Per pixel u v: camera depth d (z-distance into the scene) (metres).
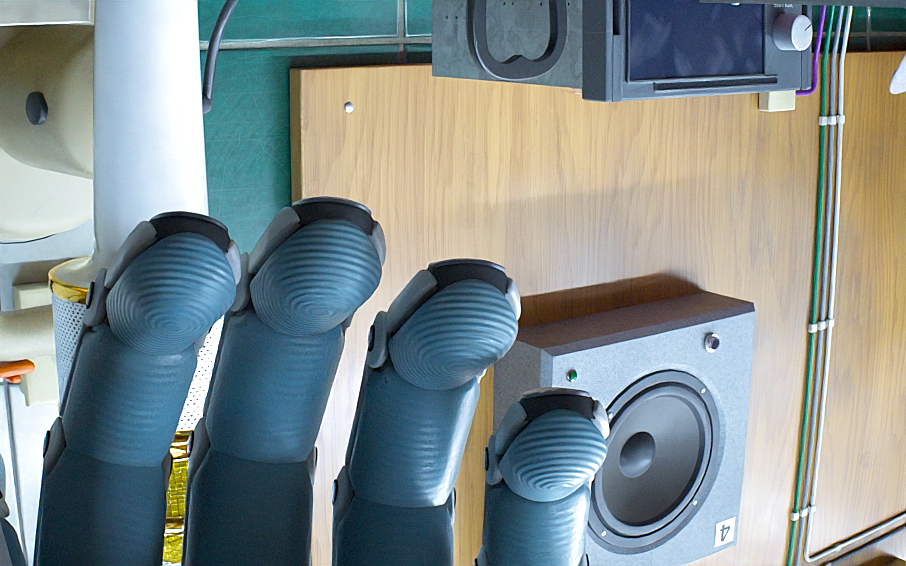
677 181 1.137
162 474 0.163
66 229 0.630
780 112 1.207
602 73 0.689
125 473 0.157
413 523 0.164
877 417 1.357
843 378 1.310
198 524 0.163
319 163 0.938
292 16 0.938
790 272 1.238
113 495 0.155
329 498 0.968
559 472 0.137
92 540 0.151
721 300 1.131
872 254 1.315
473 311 0.140
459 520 1.040
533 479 0.139
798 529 1.299
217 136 0.914
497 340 0.141
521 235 1.045
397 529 0.163
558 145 1.058
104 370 0.153
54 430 0.162
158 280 0.137
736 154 1.177
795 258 1.241
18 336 0.615
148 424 0.156
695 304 1.119
